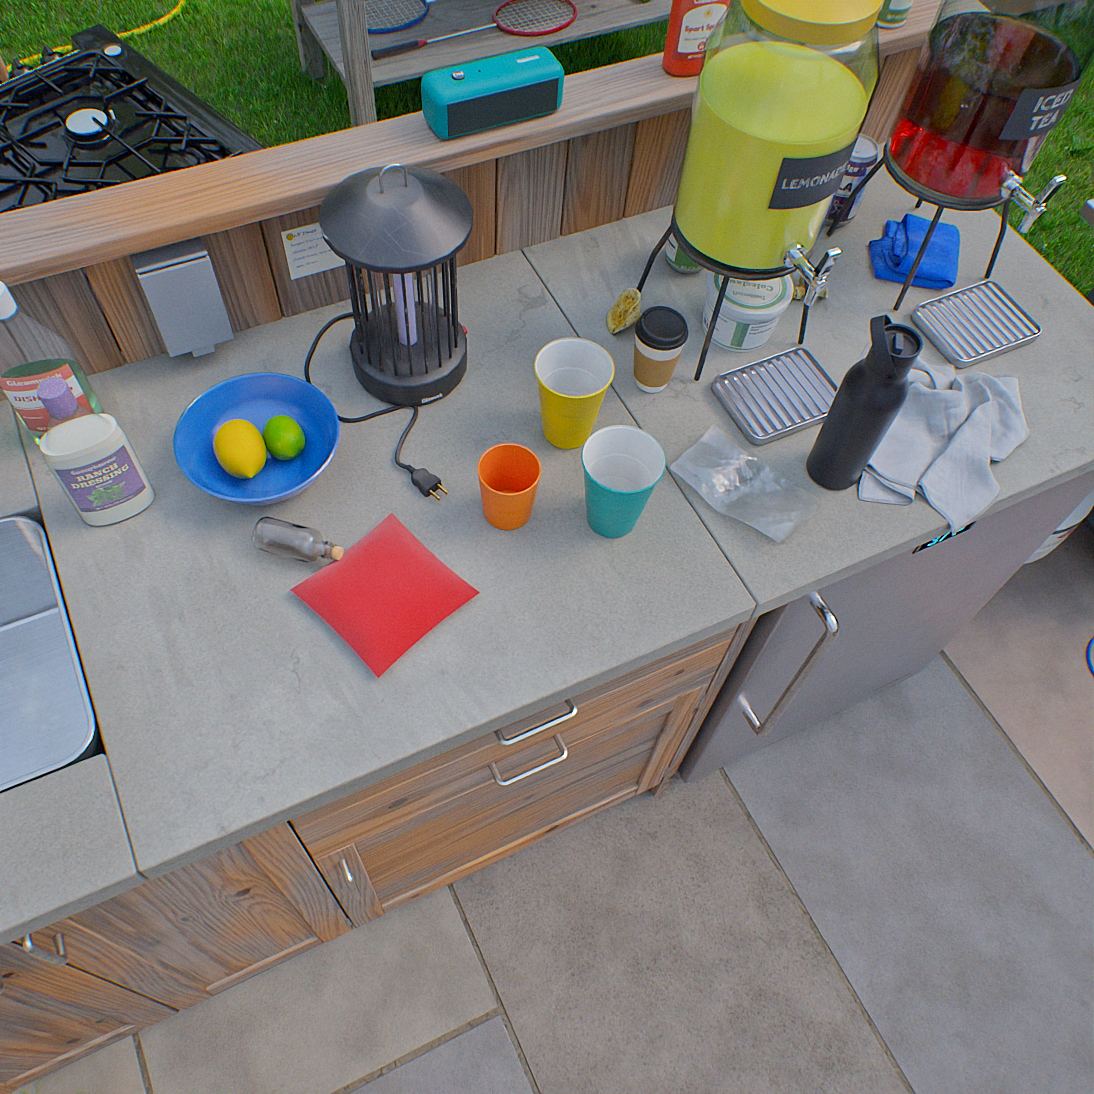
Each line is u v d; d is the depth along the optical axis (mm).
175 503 1136
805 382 1282
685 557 1134
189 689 1018
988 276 1399
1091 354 1340
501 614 1082
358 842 1290
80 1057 1548
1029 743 2024
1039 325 1364
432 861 1574
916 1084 1683
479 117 1136
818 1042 1708
